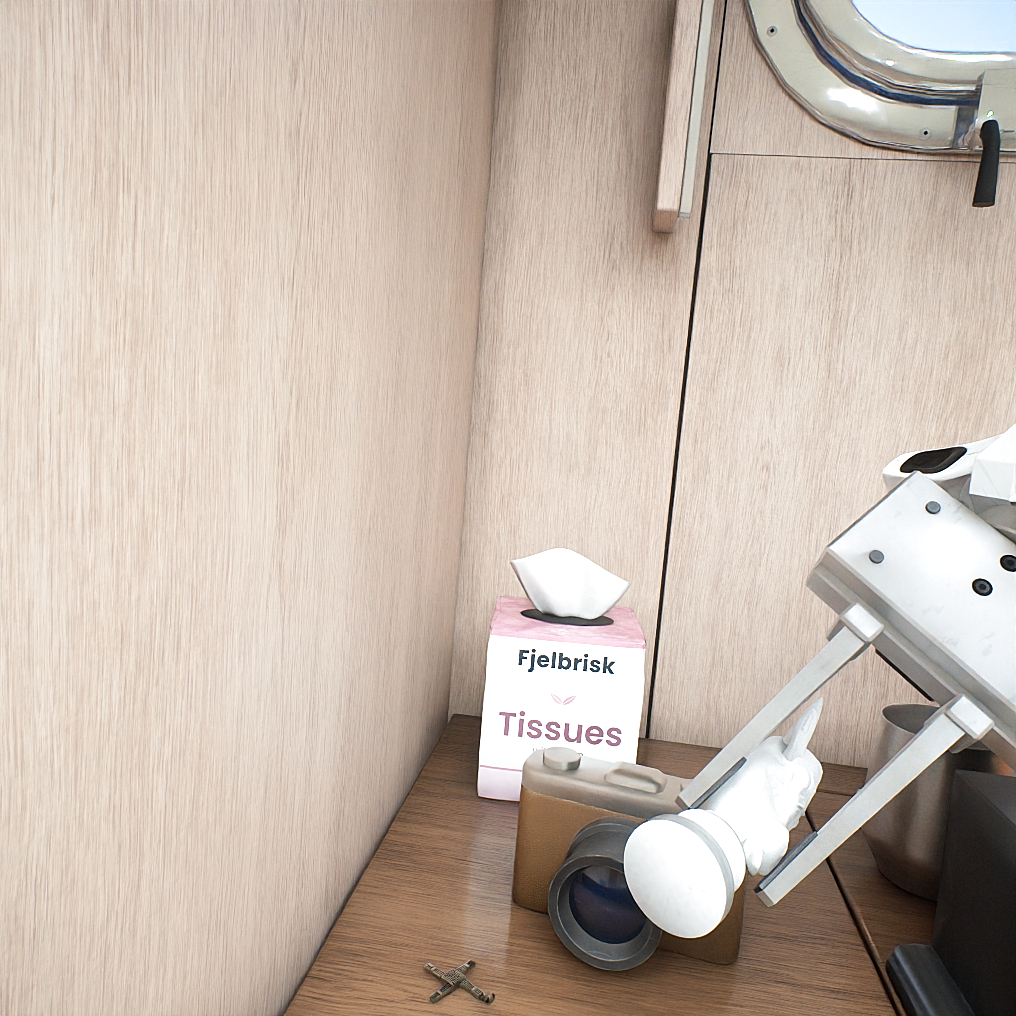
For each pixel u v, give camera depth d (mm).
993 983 394
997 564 379
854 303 702
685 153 631
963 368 697
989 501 405
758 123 697
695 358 724
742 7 689
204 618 289
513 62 717
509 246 733
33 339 195
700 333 721
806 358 712
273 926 386
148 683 258
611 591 653
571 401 741
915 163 685
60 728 218
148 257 236
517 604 688
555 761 484
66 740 221
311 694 404
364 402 441
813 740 747
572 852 468
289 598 364
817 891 537
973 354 695
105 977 252
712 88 699
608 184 717
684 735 761
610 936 437
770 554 734
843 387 711
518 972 437
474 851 548
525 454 752
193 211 257
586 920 440
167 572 262
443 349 615
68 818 226
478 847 553
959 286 691
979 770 515
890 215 692
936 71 652
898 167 687
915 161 685
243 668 324
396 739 588
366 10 391
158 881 277
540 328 738
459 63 580
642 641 608
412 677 618
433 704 708
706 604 745
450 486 689
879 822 546
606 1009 417
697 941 459
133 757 254
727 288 714
